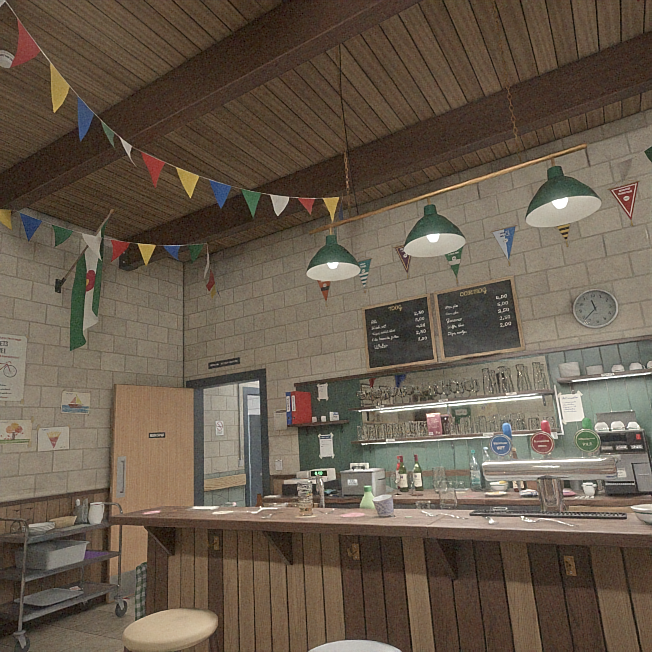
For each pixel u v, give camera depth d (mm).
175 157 4142
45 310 4782
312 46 2634
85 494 4788
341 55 3161
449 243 2518
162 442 5485
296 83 3380
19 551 4006
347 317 5054
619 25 3078
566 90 3341
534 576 1674
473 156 4431
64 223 5117
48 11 2717
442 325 4506
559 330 4001
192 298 6295
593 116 3974
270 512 2221
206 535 2433
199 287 6259
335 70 3284
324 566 2078
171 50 3032
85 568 4677
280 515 2110
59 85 2488
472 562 1781
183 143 3960
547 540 1468
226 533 2372
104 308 5347
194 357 6099
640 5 2943
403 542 1921
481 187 4541
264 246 5805
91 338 5151
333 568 2055
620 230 3892
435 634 1807
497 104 3579
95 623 4169
